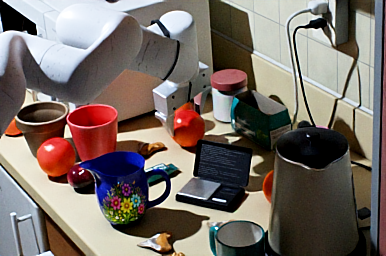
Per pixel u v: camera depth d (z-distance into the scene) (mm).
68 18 1546
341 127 1975
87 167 1741
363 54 1857
